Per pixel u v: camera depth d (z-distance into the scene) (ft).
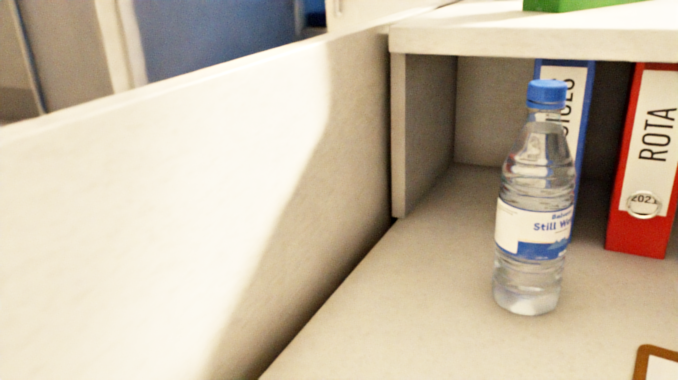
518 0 2.607
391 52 1.958
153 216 1.109
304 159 1.633
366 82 1.956
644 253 1.944
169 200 1.143
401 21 2.175
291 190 1.590
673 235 2.080
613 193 1.921
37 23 13.084
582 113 1.861
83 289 0.979
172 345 1.218
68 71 13.228
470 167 2.828
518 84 2.620
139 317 1.114
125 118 1.009
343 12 8.903
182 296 1.224
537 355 1.502
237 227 1.376
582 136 1.889
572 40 1.671
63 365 0.964
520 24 1.782
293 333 1.730
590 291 1.768
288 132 1.529
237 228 1.376
